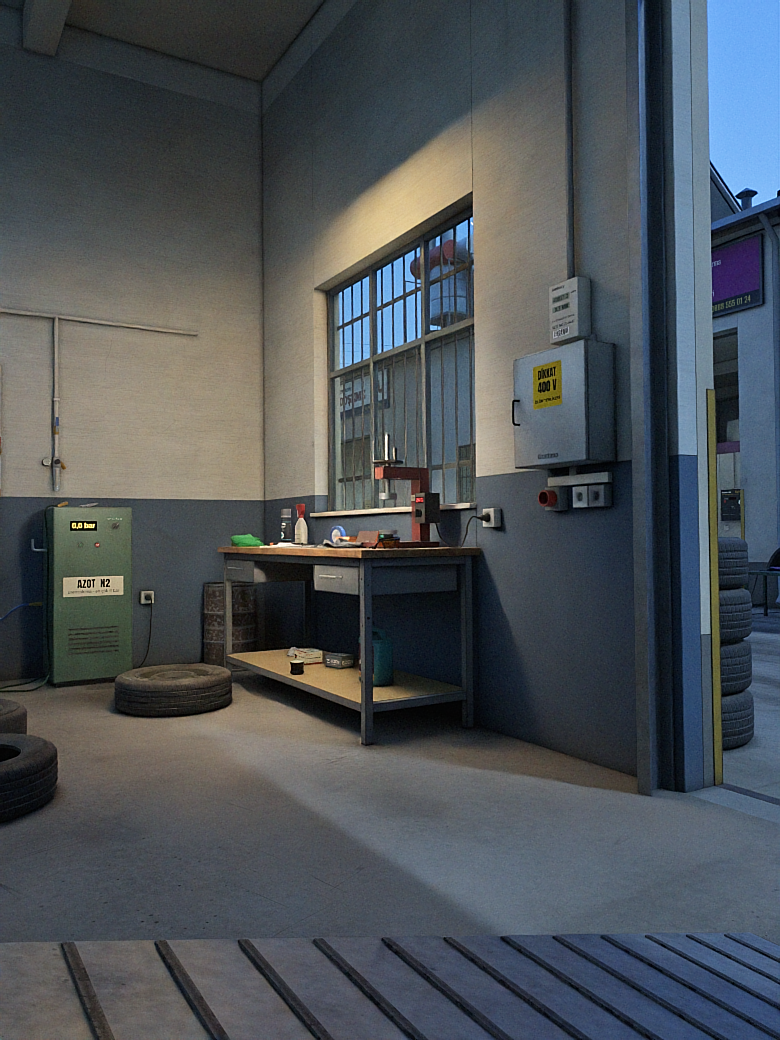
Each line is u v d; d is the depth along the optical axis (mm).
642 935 1673
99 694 4780
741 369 10144
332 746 3547
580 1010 1234
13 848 2420
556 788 2934
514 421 3419
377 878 2180
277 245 6035
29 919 1969
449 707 4108
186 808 2758
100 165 5677
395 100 4584
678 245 2922
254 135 6276
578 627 3323
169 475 5870
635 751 3062
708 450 2972
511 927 1903
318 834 2505
